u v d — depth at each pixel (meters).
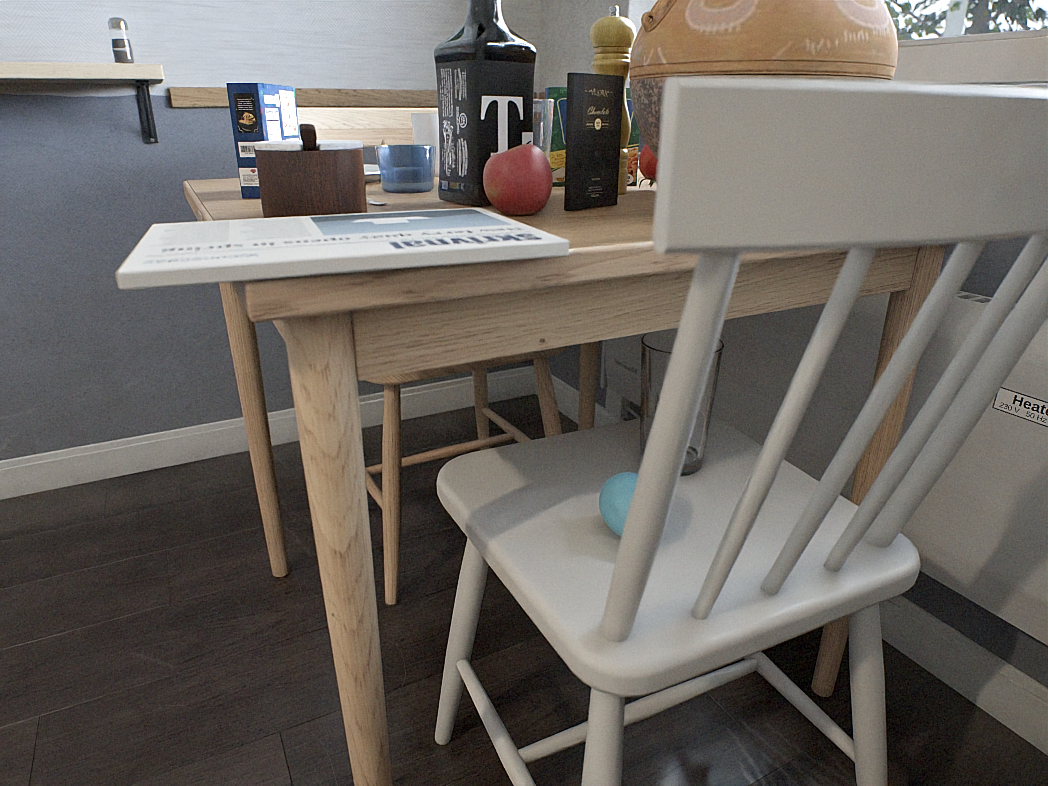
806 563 0.617
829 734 0.777
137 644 1.143
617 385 1.615
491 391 2.109
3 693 1.038
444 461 1.762
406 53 1.669
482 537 0.663
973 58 1.022
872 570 0.607
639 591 0.486
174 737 0.970
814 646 1.146
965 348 0.467
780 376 1.154
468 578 0.819
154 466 1.711
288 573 1.327
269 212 0.634
